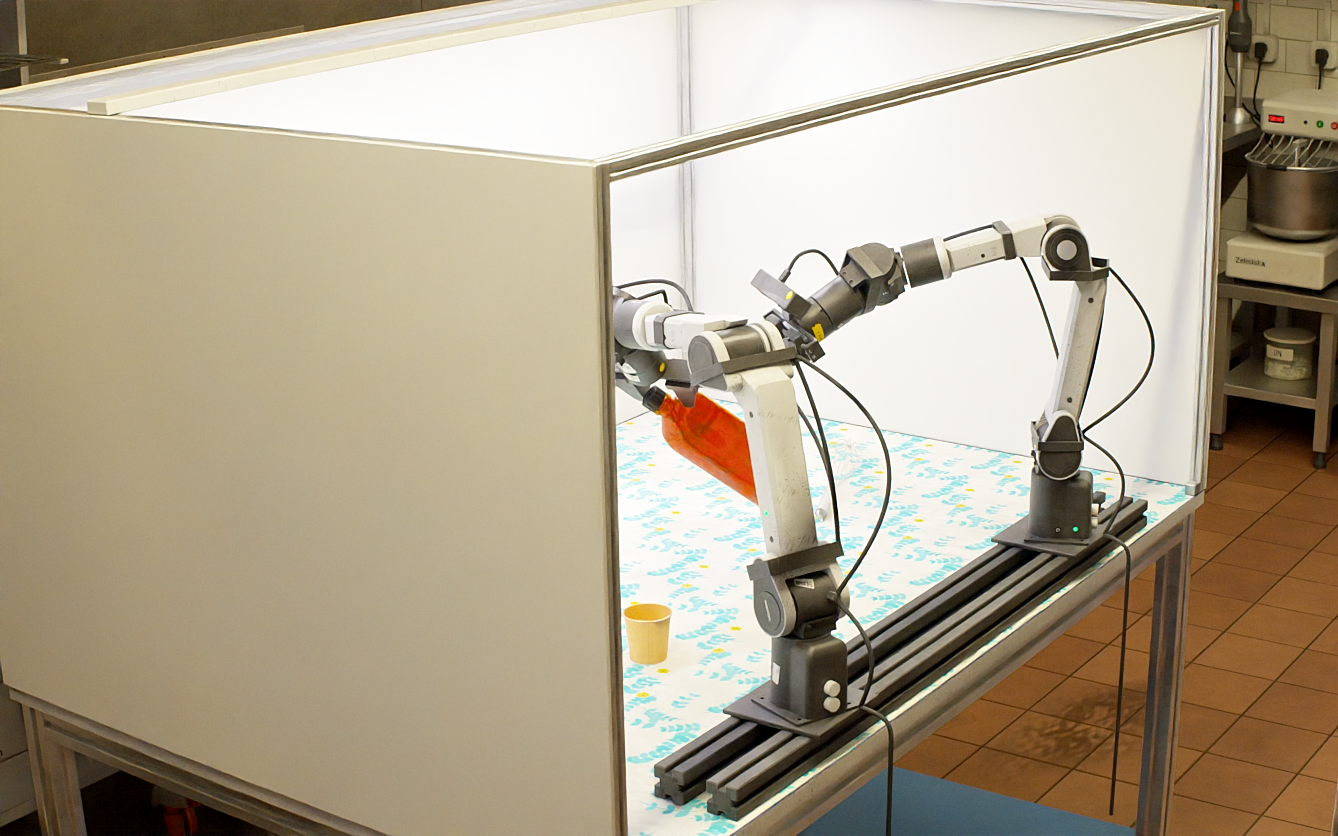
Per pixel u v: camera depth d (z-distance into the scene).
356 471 2.117
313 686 2.240
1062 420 2.846
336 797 2.266
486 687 2.087
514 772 2.095
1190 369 3.201
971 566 2.842
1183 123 3.106
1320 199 5.747
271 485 2.198
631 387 2.786
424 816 2.190
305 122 2.900
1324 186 5.738
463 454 2.025
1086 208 3.237
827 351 3.583
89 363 2.331
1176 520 3.153
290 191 2.074
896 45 3.358
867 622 2.772
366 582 2.149
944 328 3.440
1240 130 6.131
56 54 3.517
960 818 3.507
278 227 2.097
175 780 2.465
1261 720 4.353
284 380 2.146
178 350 2.233
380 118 3.022
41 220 2.322
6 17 3.100
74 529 2.425
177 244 2.193
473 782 2.133
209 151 2.130
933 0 3.277
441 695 2.127
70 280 2.316
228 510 2.249
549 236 1.897
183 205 2.173
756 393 2.354
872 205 3.460
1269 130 5.936
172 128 2.155
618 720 2.021
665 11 3.540
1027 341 3.357
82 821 2.676
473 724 2.111
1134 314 3.235
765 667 2.642
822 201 3.514
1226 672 4.595
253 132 2.085
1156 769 3.345
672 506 3.216
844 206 3.492
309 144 2.043
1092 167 3.213
